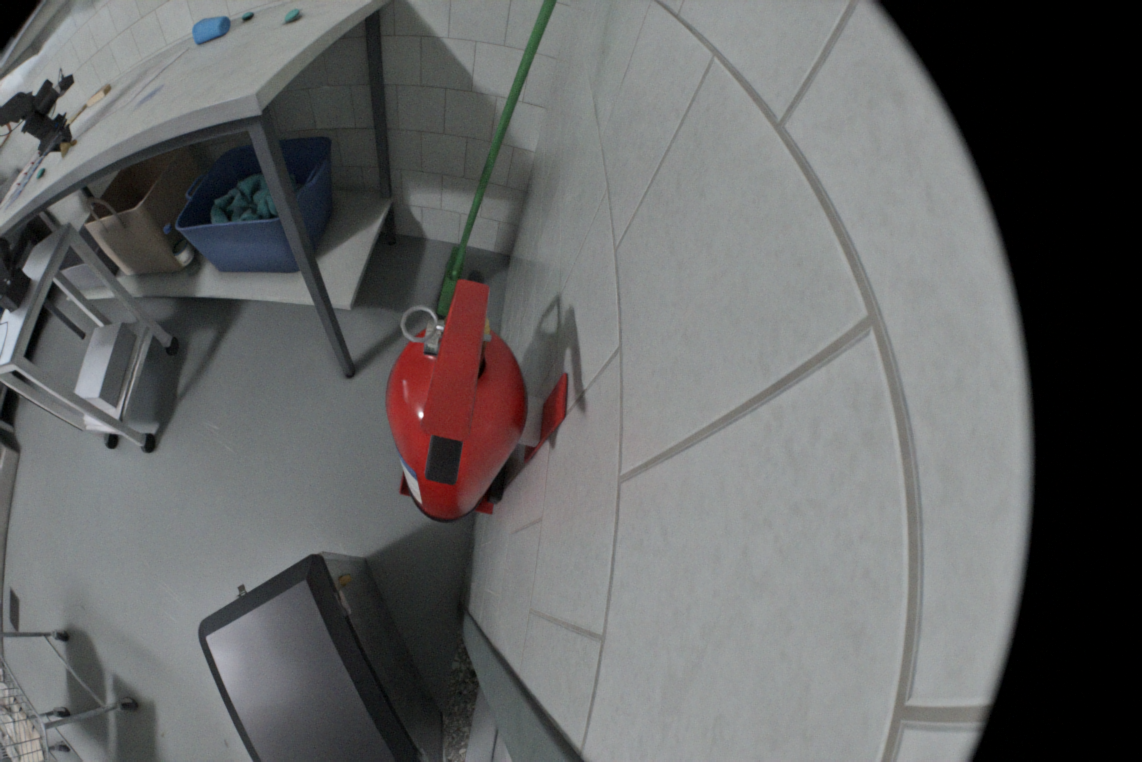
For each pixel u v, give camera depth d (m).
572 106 0.402
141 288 0.972
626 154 0.202
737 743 0.062
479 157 0.956
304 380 1.154
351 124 0.875
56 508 0.932
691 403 0.124
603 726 0.137
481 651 0.471
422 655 0.981
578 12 0.369
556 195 0.478
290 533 1.035
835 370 0.053
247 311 1.208
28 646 0.721
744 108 0.073
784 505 0.069
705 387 0.115
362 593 0.785
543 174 0.653
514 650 0.331
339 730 0.506
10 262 0.303
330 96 0.774
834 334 0.053
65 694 0.727
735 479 0.093
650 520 0.144
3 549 0.782
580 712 0.164
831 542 0.050
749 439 0.088
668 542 0.127
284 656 0.528
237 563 0.996
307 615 0.550
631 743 0.112
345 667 0.535
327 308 0.835
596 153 0.278
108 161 0.310
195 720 0.843
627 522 0.166
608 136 0.242
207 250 0.862
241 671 0.512
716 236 0.106
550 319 0.426
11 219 0.282
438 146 0.939
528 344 0.574
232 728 0.858
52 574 0.857
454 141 0.914
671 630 0.111
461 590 1.035
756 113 0.067
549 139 0.617
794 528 0.064
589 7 0.294
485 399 0.303
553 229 0.475
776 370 0.077
